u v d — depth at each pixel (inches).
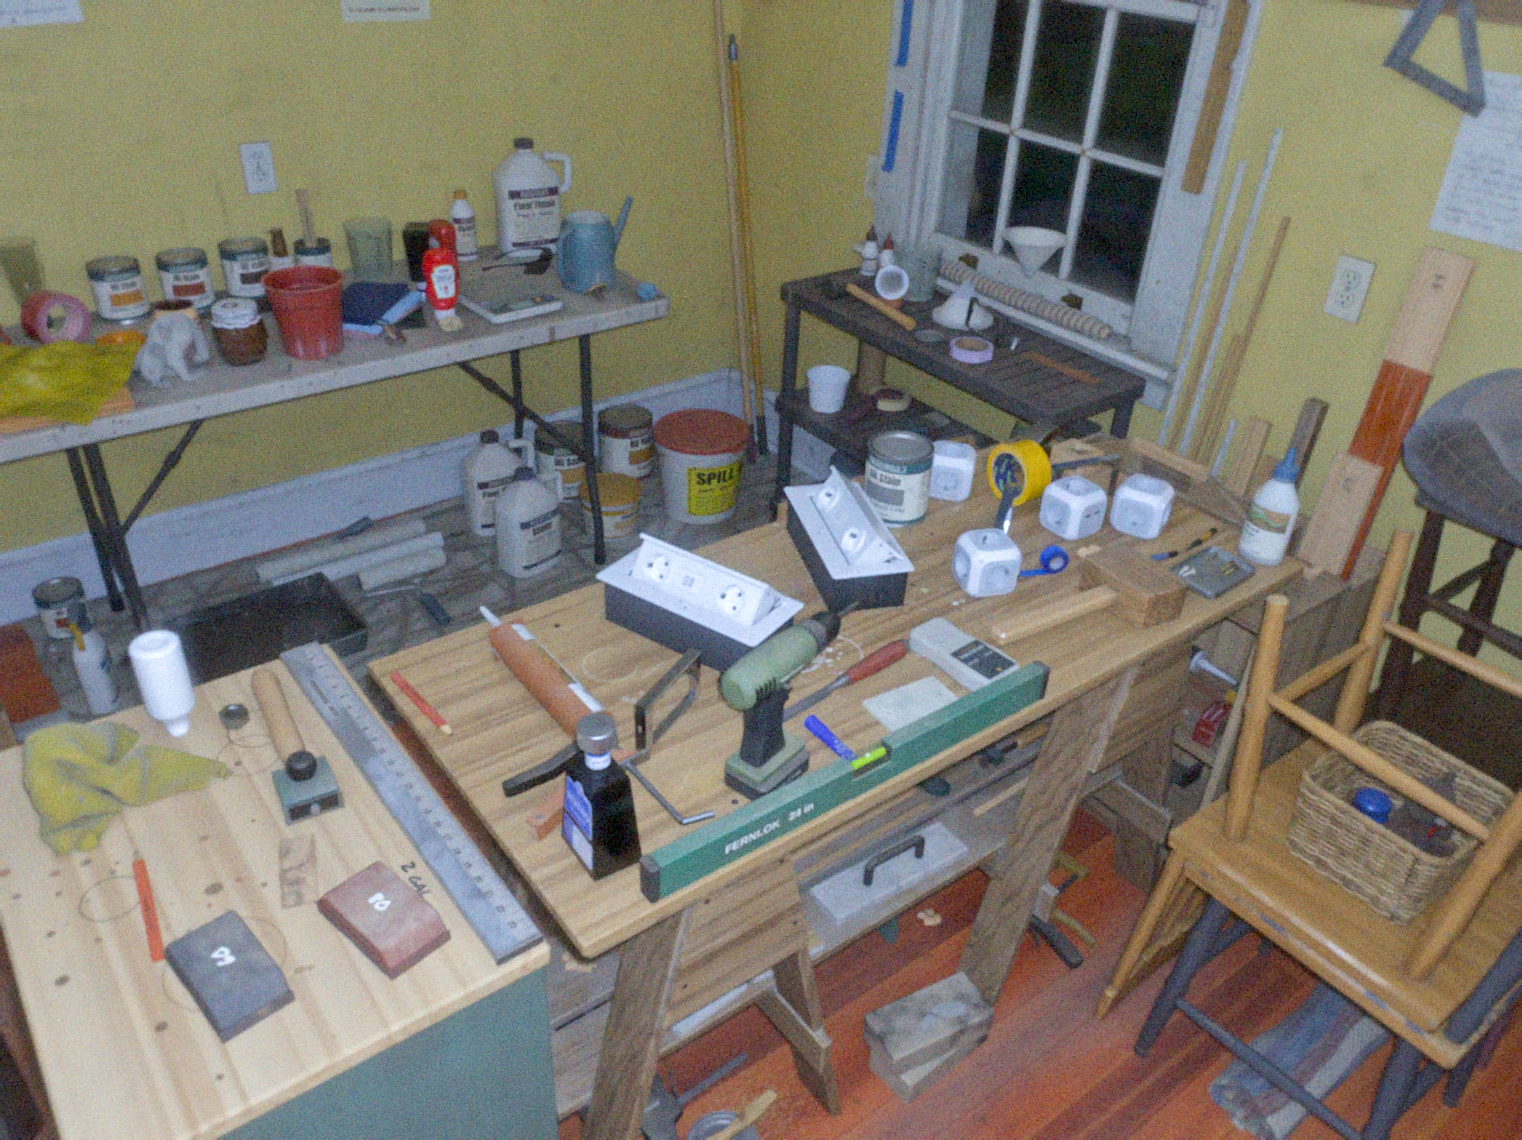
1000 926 80.83
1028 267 101.49
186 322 94.96
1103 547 74.24
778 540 73.30
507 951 45.76
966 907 90.06
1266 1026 82.21
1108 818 96.32
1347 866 66.17
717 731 57.92
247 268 108.08
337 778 54.06
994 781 95.35
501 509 121.62
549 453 135.91
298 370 97.27
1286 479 70.38
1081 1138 74.62
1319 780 68.76
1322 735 61.94
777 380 149.57
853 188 127.84
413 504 136.20
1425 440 69.07
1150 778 83.73
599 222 116.26
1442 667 85.84
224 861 49.62
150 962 45.23
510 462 129.21
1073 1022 81.82
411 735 103.82
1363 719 80.38
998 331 107.15
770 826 51.18
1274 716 87.12
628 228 137.79
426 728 57.20
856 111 123.96
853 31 120.87
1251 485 99.69
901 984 83.88
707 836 49.18
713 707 59.45
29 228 101.66
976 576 67.43
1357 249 86.77
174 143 105.40
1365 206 85.40
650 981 57.31
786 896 58.31
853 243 130.47
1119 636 66.16
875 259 122.34
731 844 50.02
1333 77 84.50
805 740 57.63
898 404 123.86
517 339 106.61
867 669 61.38
